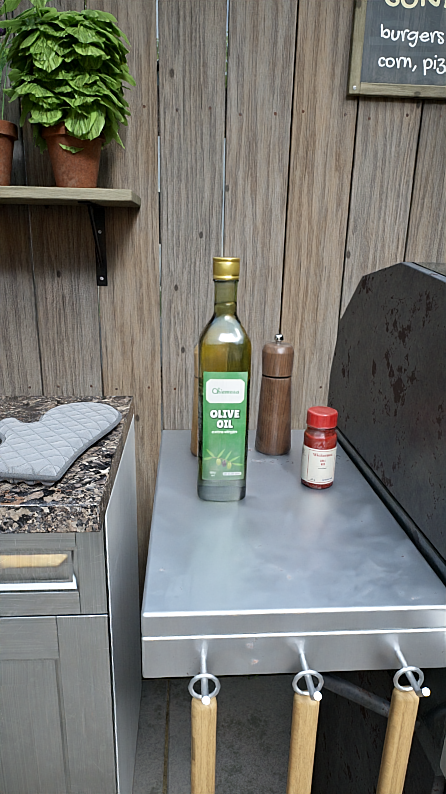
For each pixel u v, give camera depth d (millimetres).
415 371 580
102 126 914
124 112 1017
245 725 1380
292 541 574
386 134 1134
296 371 1277
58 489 678
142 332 1225
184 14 1044
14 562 698
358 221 1183
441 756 521
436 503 531
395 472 634
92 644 740
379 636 482
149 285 1194
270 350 758
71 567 710
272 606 472
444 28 1074
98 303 1212
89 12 870
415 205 1181
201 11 1045
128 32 1047
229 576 512
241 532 589
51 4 1025
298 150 1132
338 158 1142
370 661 490
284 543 570
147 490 1345
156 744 1322
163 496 666
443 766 516
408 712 469
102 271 1176
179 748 1314
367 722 772
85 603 719
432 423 540
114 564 786
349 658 487
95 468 741
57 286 1182
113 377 1252
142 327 1221
